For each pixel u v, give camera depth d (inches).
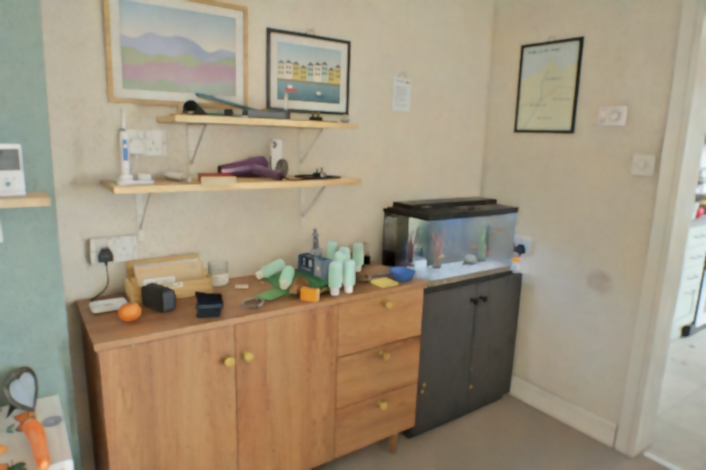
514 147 99.28
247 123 64.21
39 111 48.76
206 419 60.05
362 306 71.32
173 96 66.89
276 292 69.14
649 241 78.86
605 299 86.43
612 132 82.77
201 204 72.20
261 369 63.34
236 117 66.87
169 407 56.98
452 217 82.82
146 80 64.51
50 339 53.11
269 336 63.14
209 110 70.35
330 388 70.66
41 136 49.26
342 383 71.81
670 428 93.49
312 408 69.41
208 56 68.57
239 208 75.78
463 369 91.58
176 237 70.95
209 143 71.23
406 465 81.24
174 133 68.13
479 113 102.90
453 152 100.52
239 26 70.29
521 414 97.59
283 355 64.92
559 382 95.49
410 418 81.99
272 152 74.53
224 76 70.40
